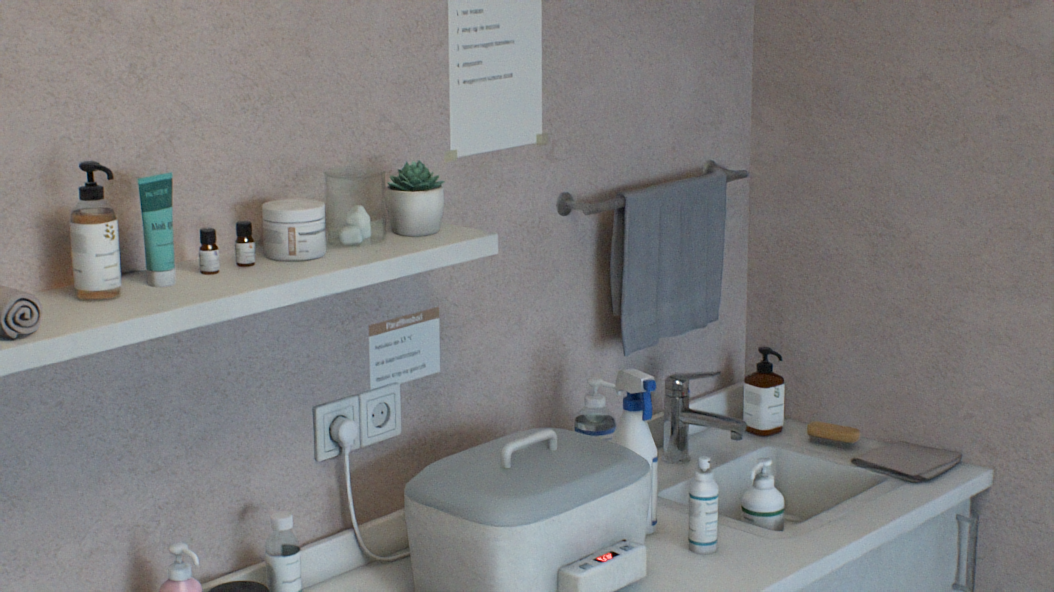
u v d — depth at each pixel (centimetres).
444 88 269.8
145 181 221.3
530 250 290.5
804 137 323.2
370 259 238.7
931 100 304.3
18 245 219.4
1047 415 300.5
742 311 338.7
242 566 255.3
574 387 304.8
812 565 269.2
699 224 310.4
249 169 244.4
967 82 299.0
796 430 330.1
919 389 316.7
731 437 304.5
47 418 226.7
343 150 256.6
